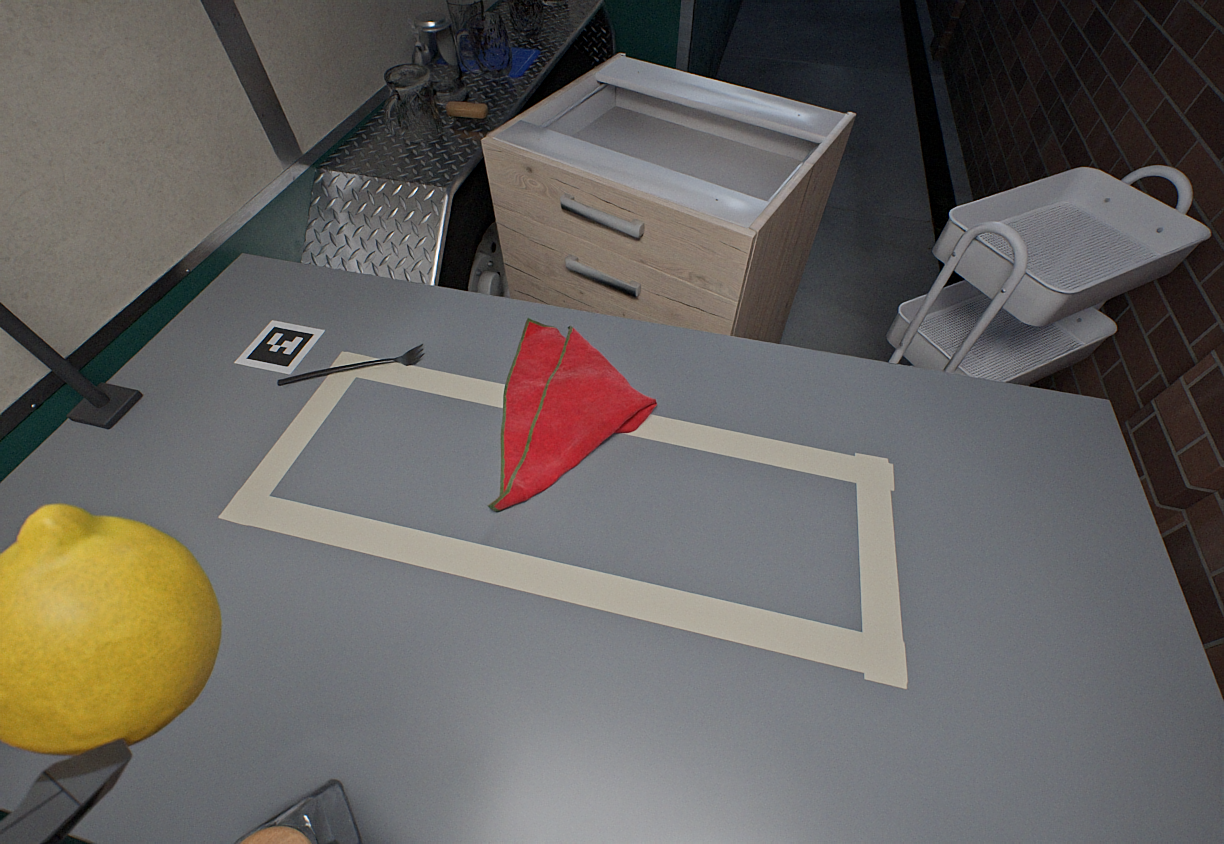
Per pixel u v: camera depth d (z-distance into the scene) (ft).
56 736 0.623
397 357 2.597
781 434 2.340
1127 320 4.482
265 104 3.352
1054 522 2.089
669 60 6.997
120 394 2.435
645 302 3.865
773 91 10.193
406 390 2.494
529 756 1.638
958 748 1.646
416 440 2.328
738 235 3.079
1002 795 1.576
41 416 2.544
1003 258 3.276
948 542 2.042
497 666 1.789
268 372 2.563
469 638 1.842
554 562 2.000
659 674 1.772
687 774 1.609
